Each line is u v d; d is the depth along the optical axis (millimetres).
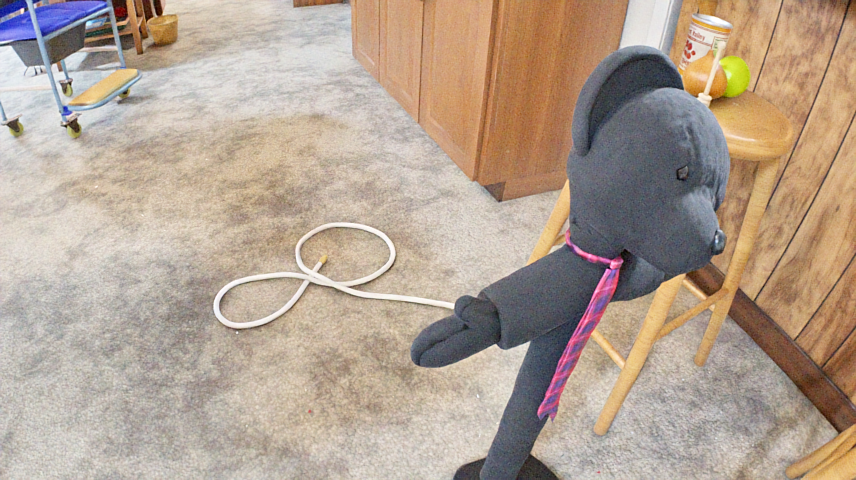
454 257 1296
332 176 1609
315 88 2222
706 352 957
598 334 860
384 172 1630
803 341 902
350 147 1766
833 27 698
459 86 1378
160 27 2815
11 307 1106
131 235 1358
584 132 387
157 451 836
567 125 1405
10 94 2397
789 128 604
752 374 957
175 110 2064
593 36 1237
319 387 974
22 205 1483
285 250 1314
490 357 1036
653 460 818
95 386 941
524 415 610
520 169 1446
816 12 724
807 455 702
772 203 945
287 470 826
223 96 2170
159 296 1165
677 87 384
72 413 881
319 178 1599
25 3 1826
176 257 1284
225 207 1470
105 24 2722
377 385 980
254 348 1050
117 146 1806
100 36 2642
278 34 2991
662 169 355
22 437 819
